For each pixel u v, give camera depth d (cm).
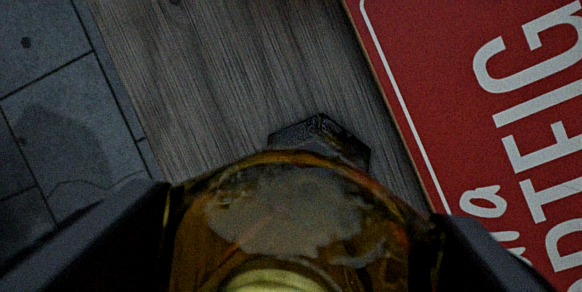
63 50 100.0
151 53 16.7
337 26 15.0
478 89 13.8
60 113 103.8
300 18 15.2
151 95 17.0
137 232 5.3
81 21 97.7
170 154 17.4
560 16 12.9
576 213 13.9
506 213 14.4
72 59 100.1
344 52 15.1
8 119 107.4
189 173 17.4
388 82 14.3
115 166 103.7
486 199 14.4
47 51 101.0
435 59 13.8
